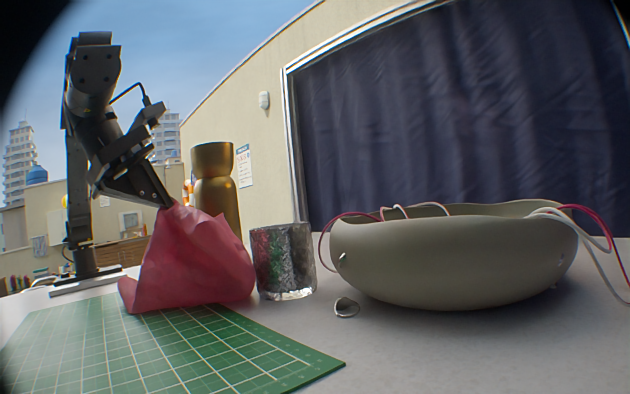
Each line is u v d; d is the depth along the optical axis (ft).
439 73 2.243
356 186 3.135
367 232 0.865
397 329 0.821
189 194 18.165
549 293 0.880
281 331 0.888
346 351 0.730
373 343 0.757
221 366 0.671
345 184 3.227
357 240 0.889
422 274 0.755
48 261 13.731
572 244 0.747
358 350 0.729
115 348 0.758
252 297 1.264
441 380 0.553
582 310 0.701
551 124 1.720
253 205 13.180
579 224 1.727
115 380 0.576
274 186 11.761
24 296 1.560
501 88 1.934
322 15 8.397
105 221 16.483
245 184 13.411
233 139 13.740
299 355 0.712
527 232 0.687
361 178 3.079
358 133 2.986
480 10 1.832
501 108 1.976
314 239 3.014
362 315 0.955
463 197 2.317
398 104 2.603
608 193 1.508
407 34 2.359
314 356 0.701
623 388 0.353
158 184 1.201
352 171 3.130
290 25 9.581
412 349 0.698
